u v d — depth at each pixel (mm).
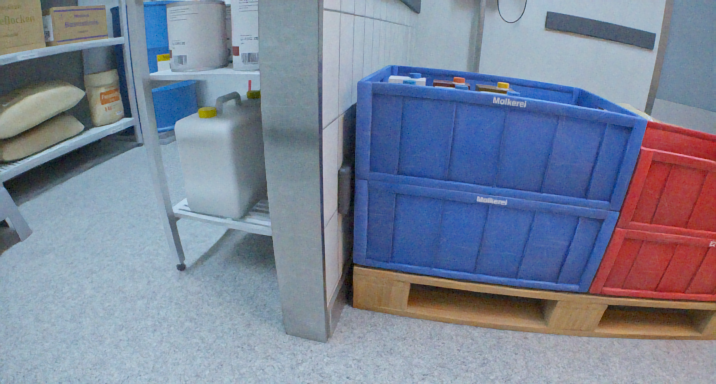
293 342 802
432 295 950
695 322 774
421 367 751
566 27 1884
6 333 650
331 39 587
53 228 1132
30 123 1261
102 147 2033
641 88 1925
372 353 786
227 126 818
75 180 1549
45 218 1190
